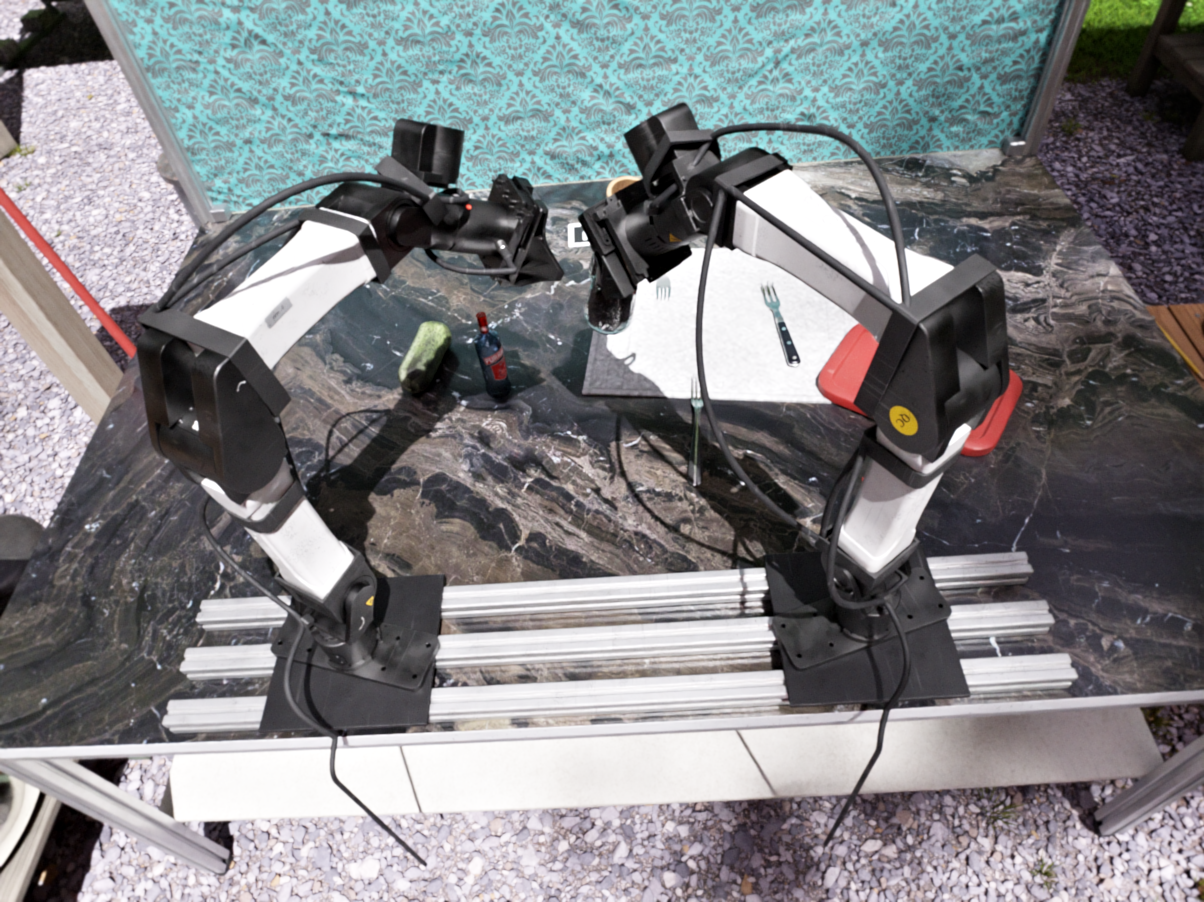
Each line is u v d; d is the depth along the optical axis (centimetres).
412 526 110.4
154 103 145.1
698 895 142.0
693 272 140.3
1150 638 91.1
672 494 110.2
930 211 146.9
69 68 405.2
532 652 93.5
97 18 133.1
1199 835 139.7
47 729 95.2
